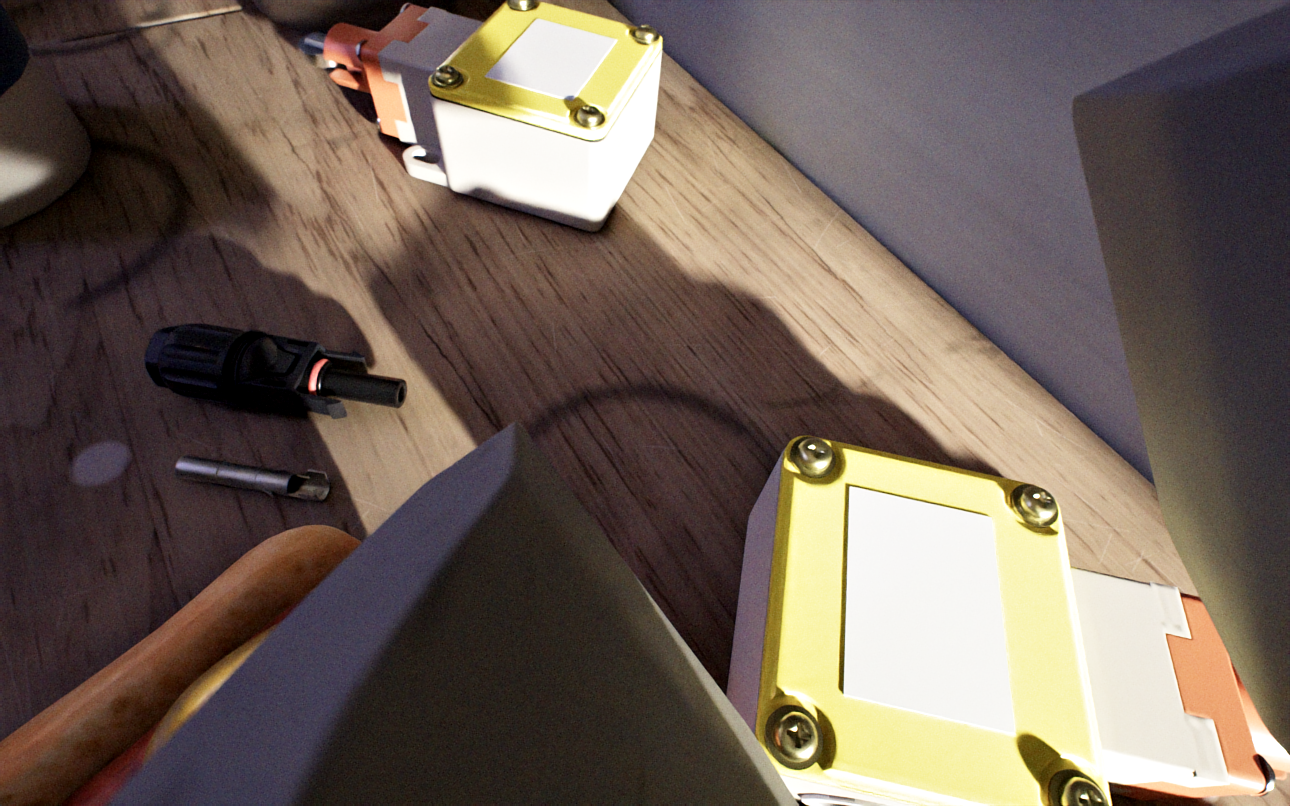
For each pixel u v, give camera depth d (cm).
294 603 10.4
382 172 22.3
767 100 24.9
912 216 21.5
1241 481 5.2
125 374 17.0
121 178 21.0
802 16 21.8
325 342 18.2
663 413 17.9
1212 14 13.2
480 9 29.0
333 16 26.0
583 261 20.8
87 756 9.0
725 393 18.5
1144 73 5.1
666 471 16.9
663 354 19.0
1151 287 5.6
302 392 16.1
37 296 18.1
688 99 26.5
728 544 15.9
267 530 15.1
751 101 25.6
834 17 20.8
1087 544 16.8
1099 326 17.8
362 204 21.4
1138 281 5.9
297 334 18.2
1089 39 15.2
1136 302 6.2
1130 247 5.8
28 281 18.4
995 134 18.0
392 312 19.0
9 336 17.3
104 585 14.1
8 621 13.5
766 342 19.7
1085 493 17.7
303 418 16.8
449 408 17.3
